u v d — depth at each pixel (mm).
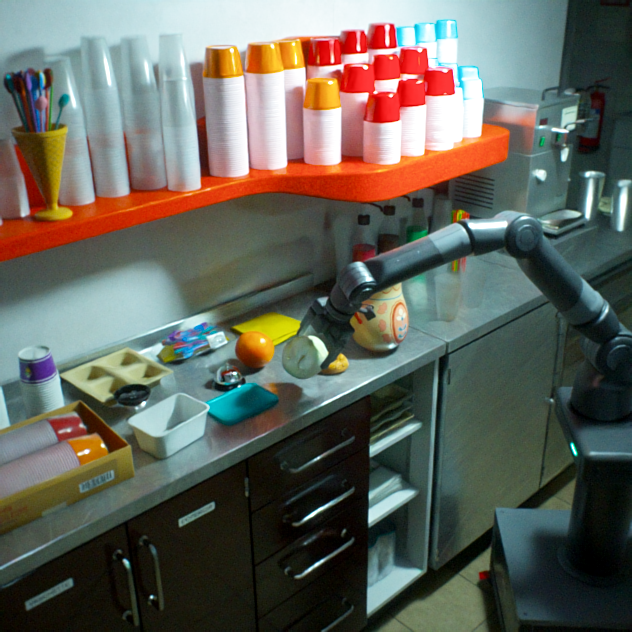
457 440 2304
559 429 2796
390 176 1976
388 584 2393
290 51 1959
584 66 5562
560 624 2051
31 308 1833
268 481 1764
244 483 1710
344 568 2091
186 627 1720
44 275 1831
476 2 2623
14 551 1374
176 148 1923
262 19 2042
